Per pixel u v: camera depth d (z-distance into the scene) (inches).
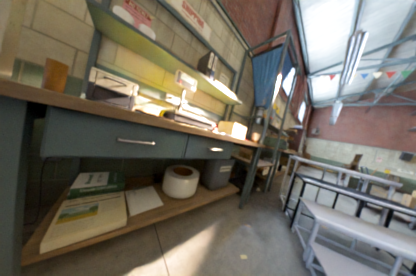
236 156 68.12
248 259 28.66
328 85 248.53
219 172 46.23
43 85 12.68
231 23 61.12
